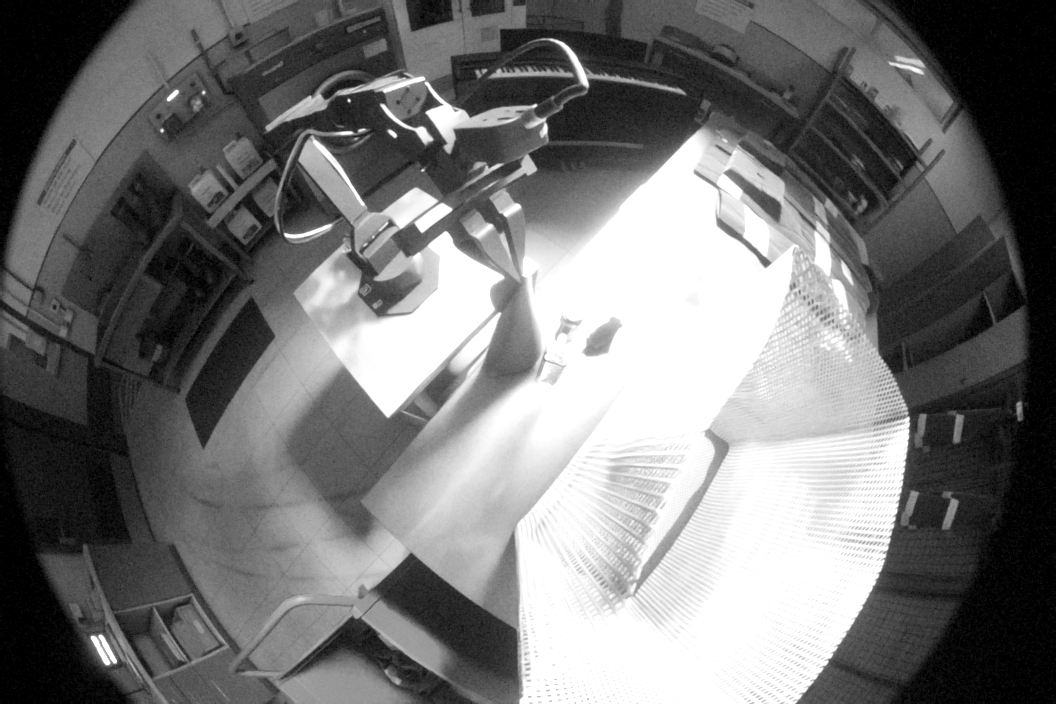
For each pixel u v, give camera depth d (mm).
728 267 487
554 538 193
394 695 471
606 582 99
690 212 542
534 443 393
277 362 1338
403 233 204
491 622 629
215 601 781
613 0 1411
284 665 707
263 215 1564
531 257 1532
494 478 377
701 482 368
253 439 1193
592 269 482
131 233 653
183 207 974
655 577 316
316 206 1605
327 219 1668
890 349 1137
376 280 557
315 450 1197
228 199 1104
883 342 1183
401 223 709
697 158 625
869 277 510
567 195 1698
